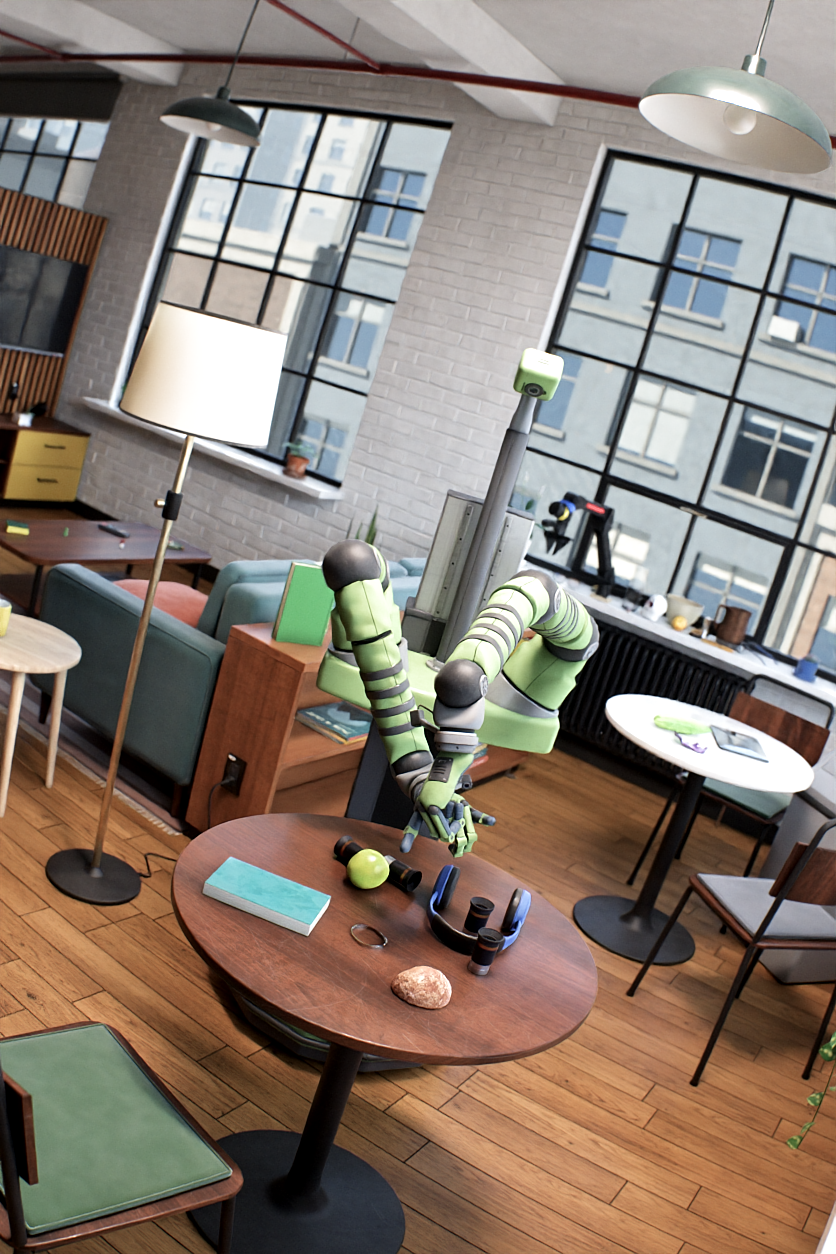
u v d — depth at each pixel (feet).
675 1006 9.883
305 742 10.592
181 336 7.663
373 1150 6.685
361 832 6.409
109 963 7.882
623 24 13.036
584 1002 5.147
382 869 5.657
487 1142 7.114
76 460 21.991
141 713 10.661
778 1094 8.624
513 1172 6.828
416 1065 7.661
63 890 8.608
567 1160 7.109
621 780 16.352
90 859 9.227
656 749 10.040
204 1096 6.704
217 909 5.008
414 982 4.722
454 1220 6.158
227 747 10.068
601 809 14.864
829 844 10.736
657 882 11.144
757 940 8.444
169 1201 3.987
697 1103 8.248
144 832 10.236
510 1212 6.373
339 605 6.056
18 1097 3.161
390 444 18.486
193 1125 4.562
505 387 17.368
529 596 5.912
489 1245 5.983
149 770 11.618
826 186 14.700
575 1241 6.198
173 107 13.680
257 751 9.884
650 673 15.771
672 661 15.604
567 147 16.744
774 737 13.008
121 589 11.281
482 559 7.684
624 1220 6.523
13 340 20.603
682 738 10.455
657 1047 9.041
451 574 8.056
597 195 16.788
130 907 8.812
